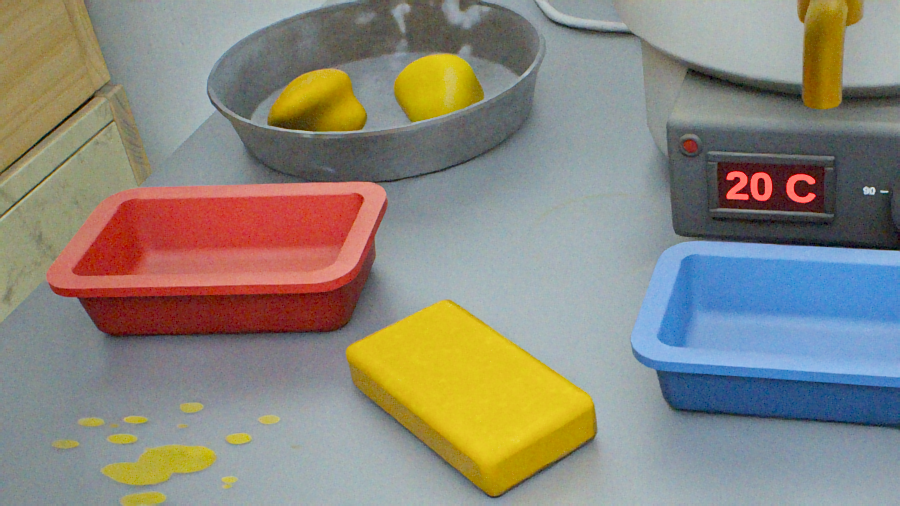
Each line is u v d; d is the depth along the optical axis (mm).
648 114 571
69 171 781
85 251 493
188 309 485
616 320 492
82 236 501
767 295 475
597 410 450
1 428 457
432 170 588
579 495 416
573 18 711
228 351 488
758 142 477
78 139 787
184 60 873
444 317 465
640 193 567
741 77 485
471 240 543
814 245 528
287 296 479
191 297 481
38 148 758
